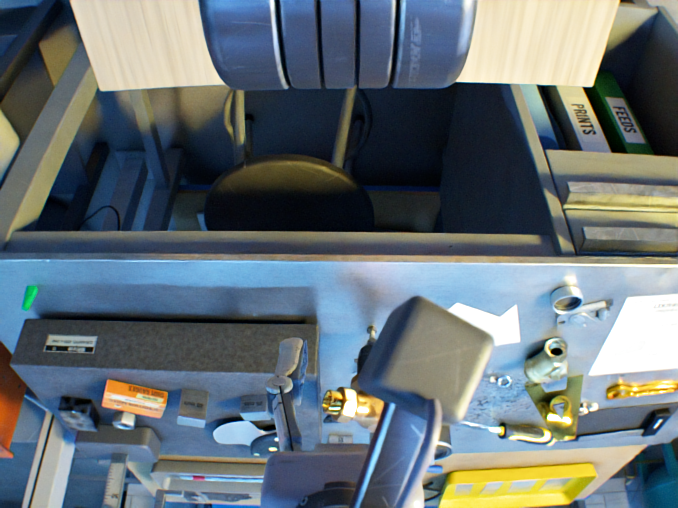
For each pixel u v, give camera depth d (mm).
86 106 959
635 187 756
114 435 825
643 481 3587
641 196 750
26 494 1059
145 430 833
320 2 180
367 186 1672
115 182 1739
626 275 694
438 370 133
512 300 734
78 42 1351
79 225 1428
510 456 1248
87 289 710
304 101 1521
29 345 716
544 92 1321
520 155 877
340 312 752
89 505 4721
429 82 214
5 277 690
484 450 1156
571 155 826
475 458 1250
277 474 194
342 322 770
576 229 738
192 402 728
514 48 615
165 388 738
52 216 1764
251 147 1447
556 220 746
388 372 131
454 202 1394
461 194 1314
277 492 187
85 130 1574
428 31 187
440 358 134
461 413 132
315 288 710
